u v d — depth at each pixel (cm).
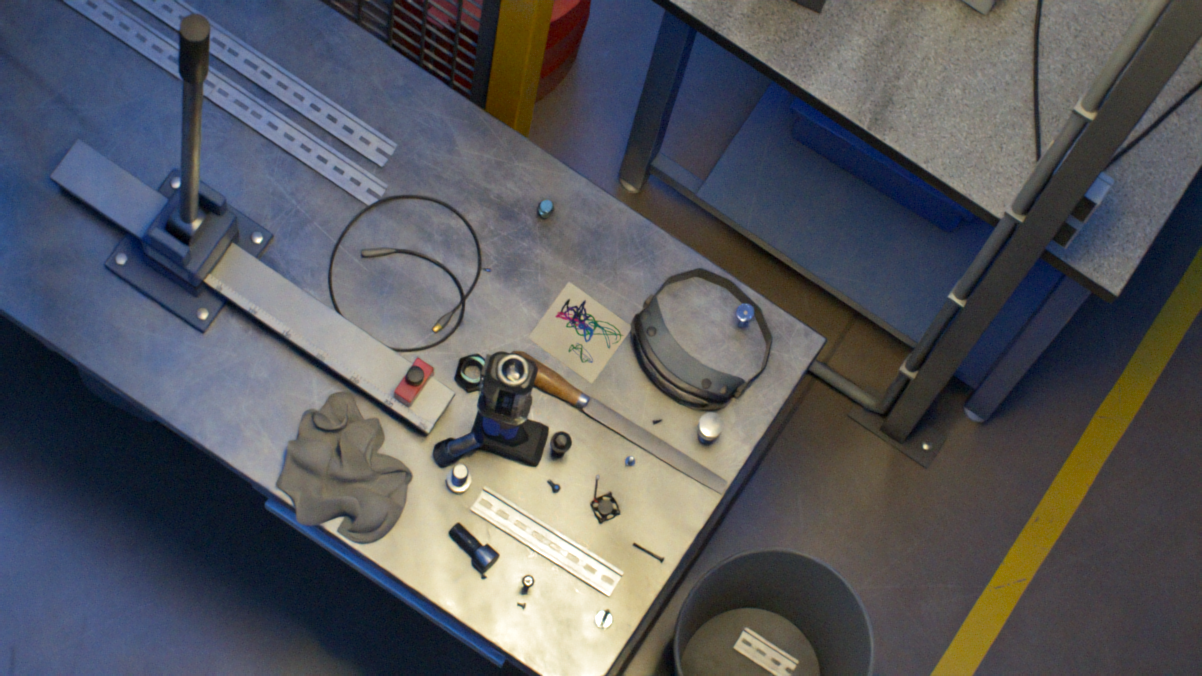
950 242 520.7
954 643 522.8
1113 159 447.3
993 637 523.5
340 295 445.4
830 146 516.1
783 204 519.9
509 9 436.0
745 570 501.0
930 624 523.2
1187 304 538.9
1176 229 541.7
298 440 438.3
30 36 450.1
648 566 440.3
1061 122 448.9
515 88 461.5
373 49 453.7
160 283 442.3
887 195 520.7
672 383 438.8
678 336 447.9
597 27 541.6
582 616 438.0
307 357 443.0
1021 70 450.1
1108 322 537.1
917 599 524.0
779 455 527.5
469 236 448.7
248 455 439.3
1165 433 533.6
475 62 466.8
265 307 439.0
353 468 436.9
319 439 440.3
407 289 446.3
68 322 441.5
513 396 414.6
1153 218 446.8
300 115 450.7
